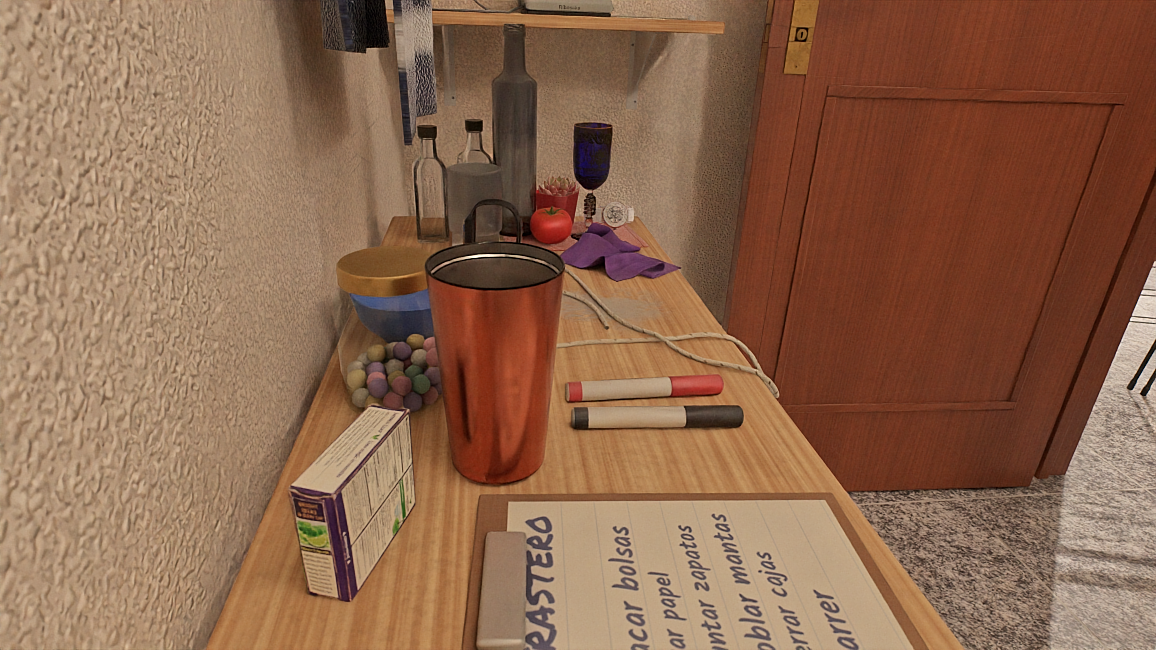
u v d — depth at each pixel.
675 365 0.627
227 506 0.413
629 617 0.356
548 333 0.420
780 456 0.502
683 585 0.377
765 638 0.347
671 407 0.528
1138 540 1.400
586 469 0.479
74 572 0.261
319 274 0.650
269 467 0.492
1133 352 2.226
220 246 0.410
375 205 0.987
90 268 0.275
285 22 0.554
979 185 1.221
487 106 1.327
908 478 1.499
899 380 1.386
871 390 1.391
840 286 1.284
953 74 1.134
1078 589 1.271
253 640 0.342
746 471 0.483
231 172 0.430
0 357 0.223
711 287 1.552
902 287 1.296
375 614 0.359
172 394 0.344
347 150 0.794
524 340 0.407
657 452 0.501
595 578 0.380
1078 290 1.332
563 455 0.493
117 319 0.294
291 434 0.548
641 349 0.654
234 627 0.348
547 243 0.922
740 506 0.440
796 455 0.503
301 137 0.596
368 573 0.380
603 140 0.892
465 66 1.291
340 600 0.367
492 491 0.454
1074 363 1.406
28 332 0.237
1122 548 1.377
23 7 0.238
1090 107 1.178
